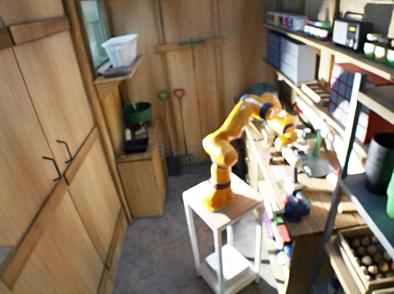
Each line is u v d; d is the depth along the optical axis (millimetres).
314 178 1705
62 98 1640
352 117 907
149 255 2396
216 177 1511
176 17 2693
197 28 2757
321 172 1721
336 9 1568
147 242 2535
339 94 1383
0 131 1053
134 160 2467
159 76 3007
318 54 1849
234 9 2667
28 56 1291
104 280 1908
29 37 1278
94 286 1763
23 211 1148
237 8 2663
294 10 2314
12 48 1167
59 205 1476
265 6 2655
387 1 1148
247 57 2927
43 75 1429
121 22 2693
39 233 1221
